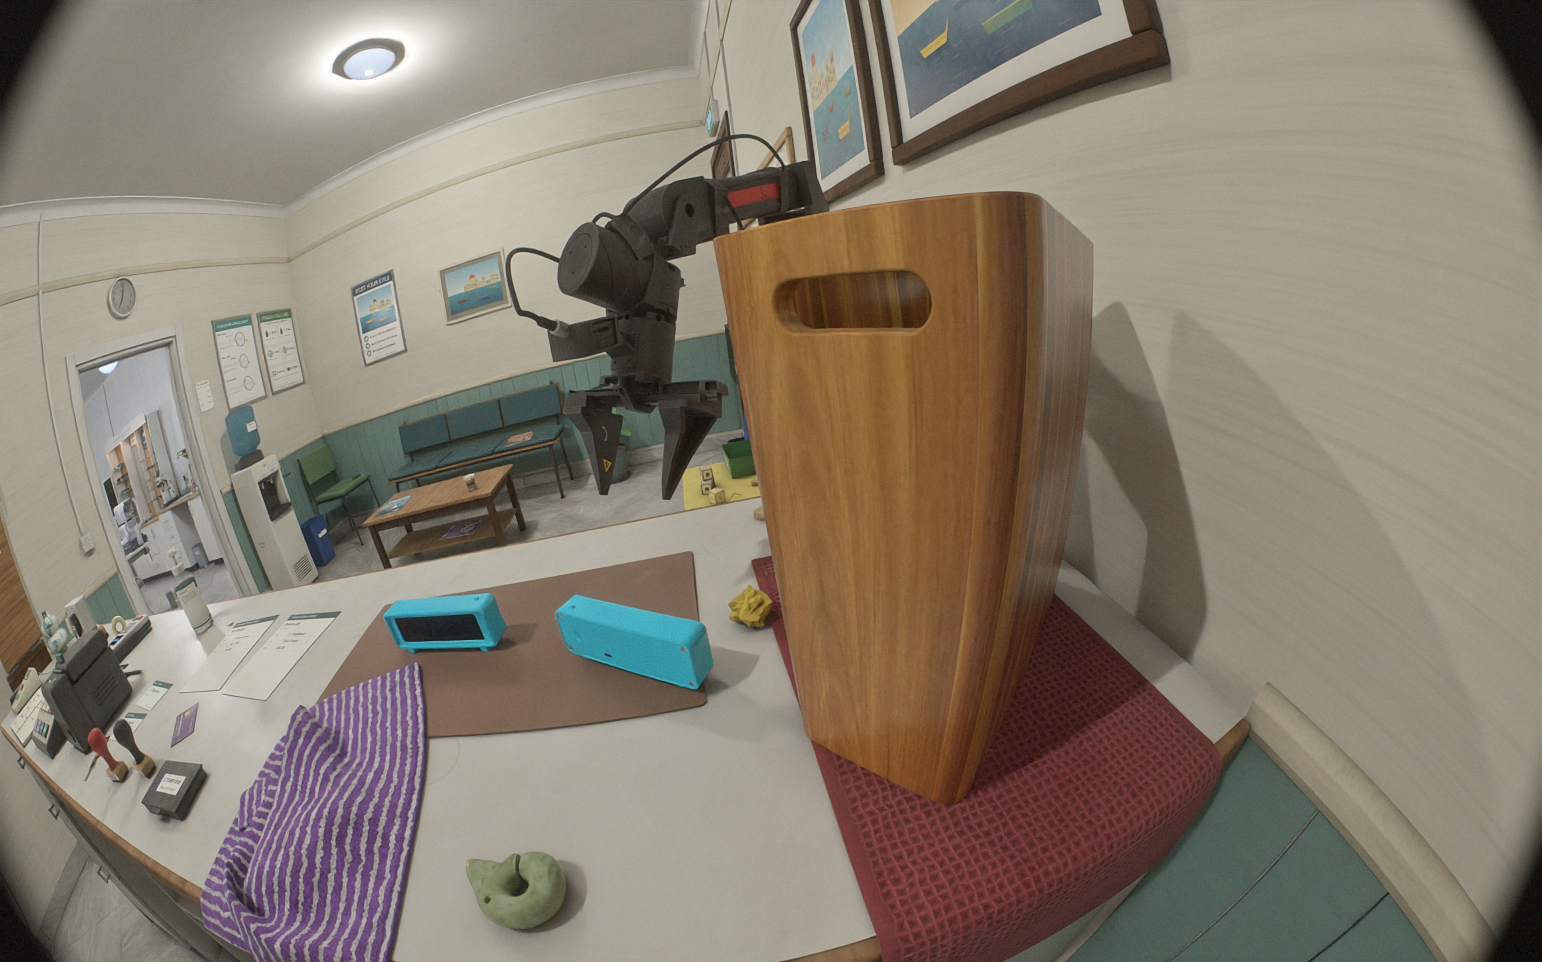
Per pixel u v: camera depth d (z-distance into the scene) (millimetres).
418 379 3481
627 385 412
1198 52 177
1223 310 254
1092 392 434
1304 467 203
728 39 1776
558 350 351
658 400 424
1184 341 302
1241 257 222
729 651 453
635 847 274
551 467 3983
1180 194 258
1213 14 143
